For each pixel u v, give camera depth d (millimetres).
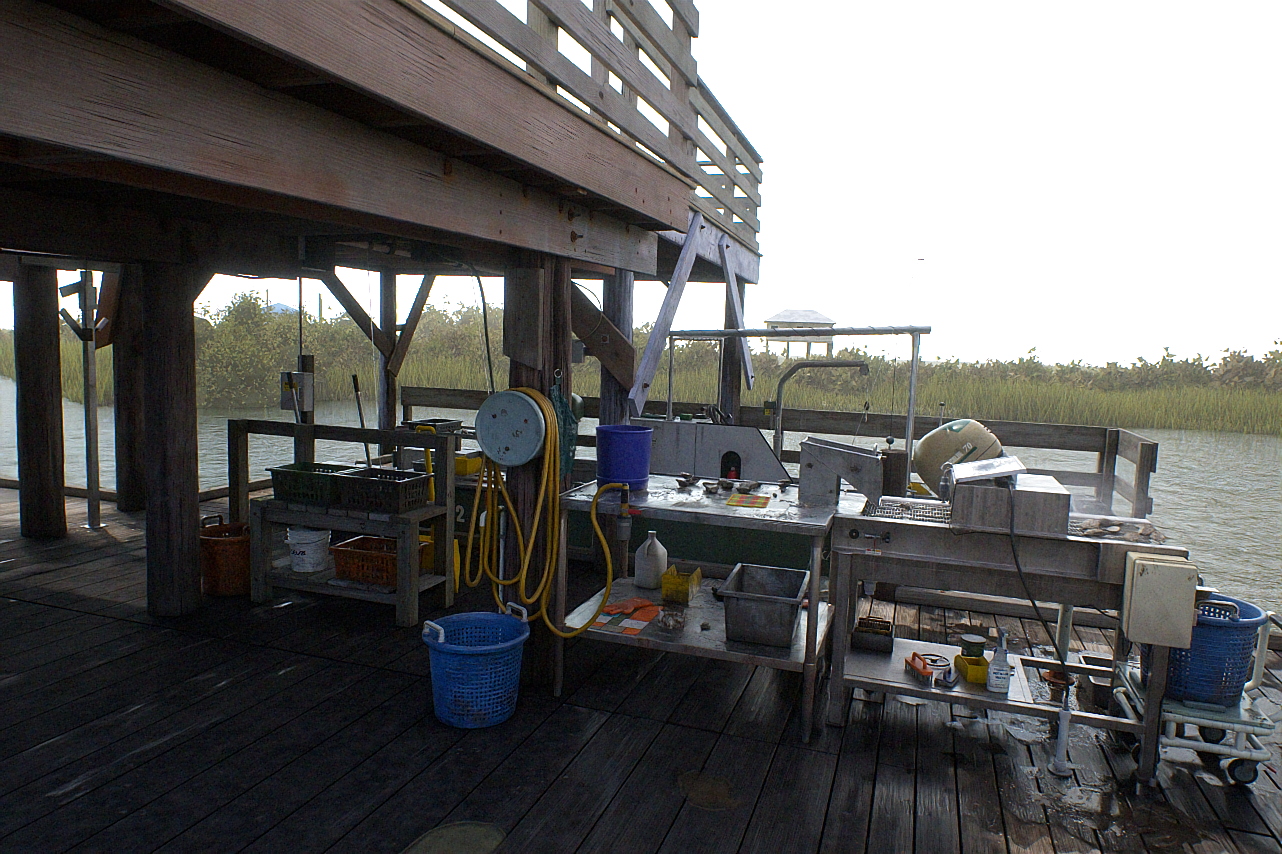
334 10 1836
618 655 4295
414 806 2855
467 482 6652
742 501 3747
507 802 2900
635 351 5549
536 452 3551
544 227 3471
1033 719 3711
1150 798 3076
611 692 3840
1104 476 8073
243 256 4862
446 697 3423
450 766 3129
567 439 3828
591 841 2692
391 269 10334
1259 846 2793
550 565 3707
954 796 3042
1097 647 4664
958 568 3420
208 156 1853
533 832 2729
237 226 5218
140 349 7071
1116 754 3409
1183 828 2882
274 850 2586
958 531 3416
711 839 2725
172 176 2076
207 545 4960
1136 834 2839
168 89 1745
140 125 1690
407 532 4538
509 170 3272
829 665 4205
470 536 3695
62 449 6361
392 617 4749
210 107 1849
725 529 5929
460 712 3412
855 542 3556
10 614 4577
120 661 3993
